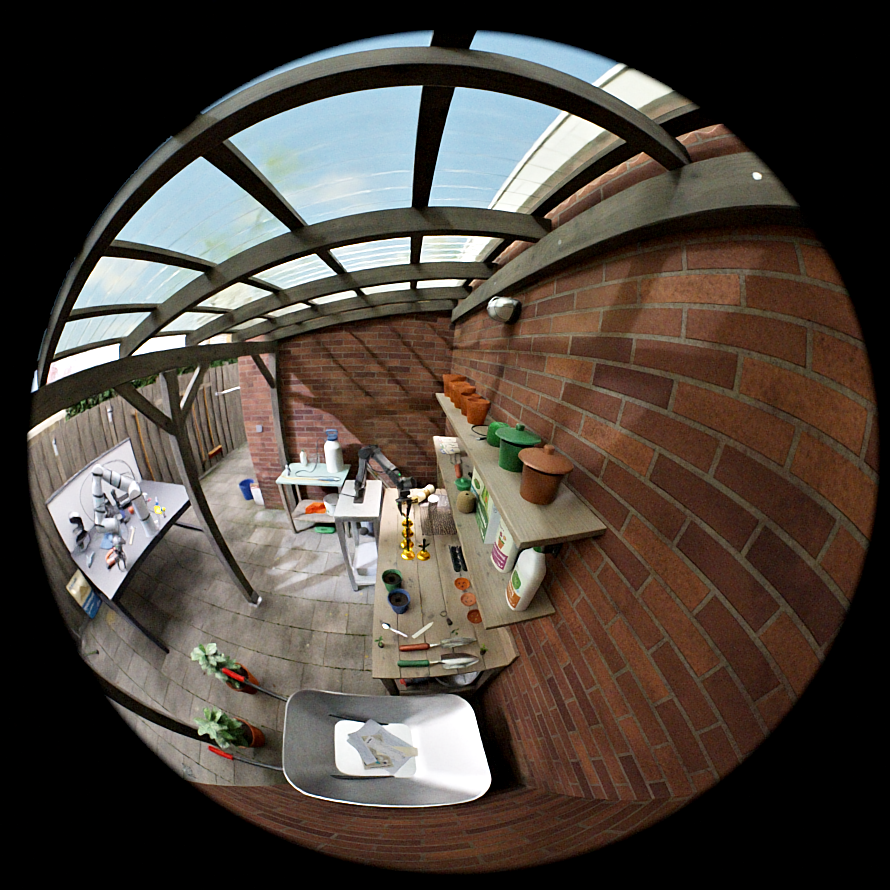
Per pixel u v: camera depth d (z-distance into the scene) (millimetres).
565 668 444
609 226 278
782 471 99
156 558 1131
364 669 1164
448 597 1036
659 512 305
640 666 242
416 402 2360
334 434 2190
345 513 1479
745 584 122
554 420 643
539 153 396
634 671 248
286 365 1951
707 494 218
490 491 543
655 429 322
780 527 91
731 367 168
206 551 1599
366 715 666
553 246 480
